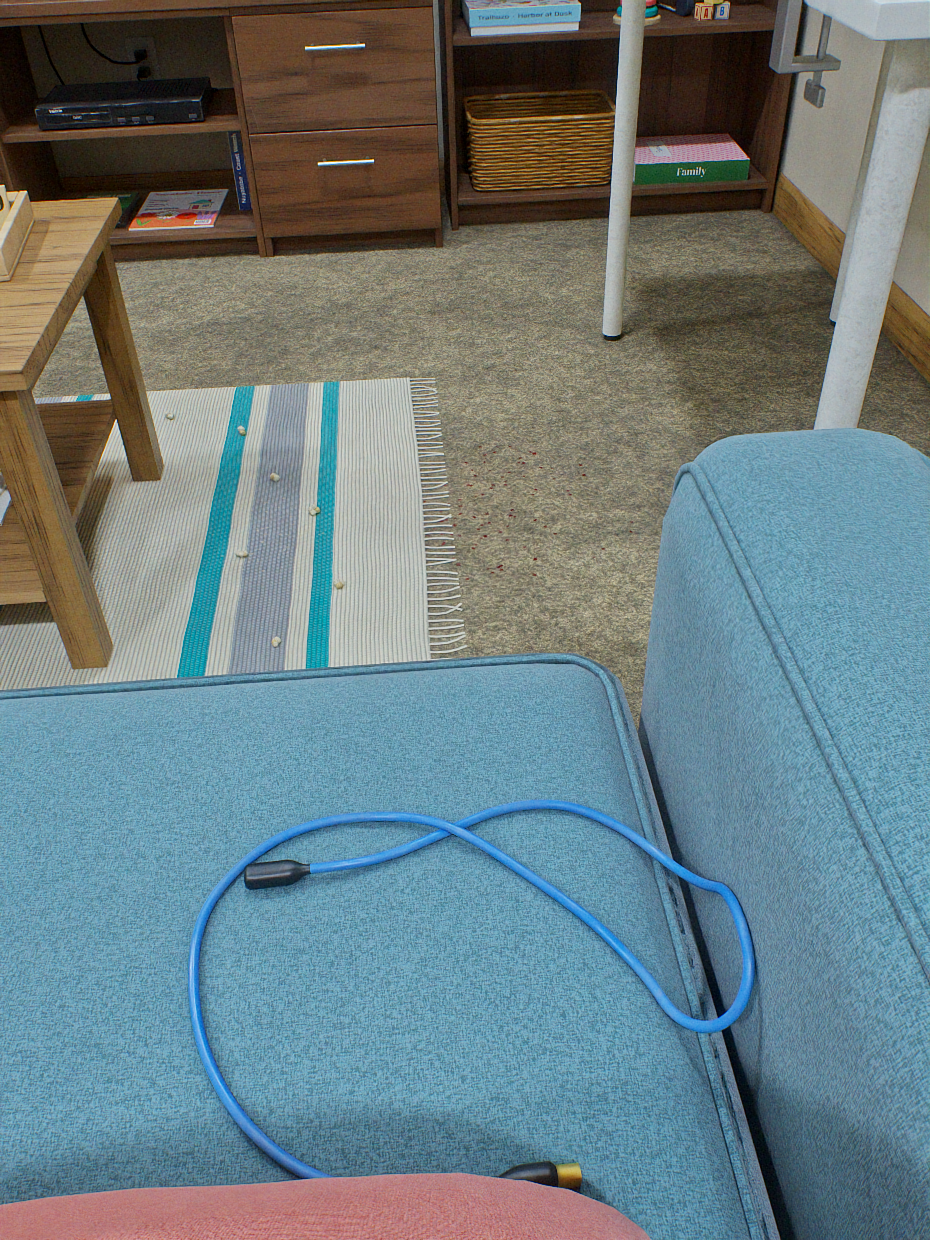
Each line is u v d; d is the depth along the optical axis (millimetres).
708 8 2373
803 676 454
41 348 1121
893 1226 344
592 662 740
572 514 1599
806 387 1893
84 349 2115
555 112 2660
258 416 1863
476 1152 452
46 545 1224
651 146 2651
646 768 662
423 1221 262
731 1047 539
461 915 547
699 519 569
